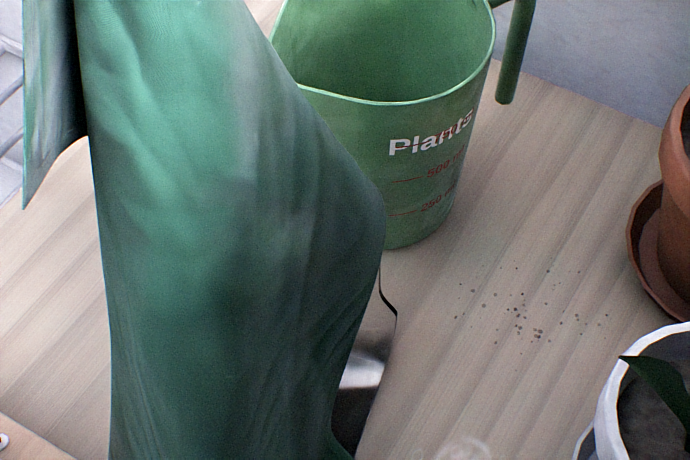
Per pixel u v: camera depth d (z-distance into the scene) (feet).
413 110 1.579
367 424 1.726
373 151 1.665
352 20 1.874
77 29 0.926
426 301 1.872
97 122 0.970
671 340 1.497
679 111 1.674
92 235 1.953
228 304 1.038
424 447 1.703
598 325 1.843
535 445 1.707
